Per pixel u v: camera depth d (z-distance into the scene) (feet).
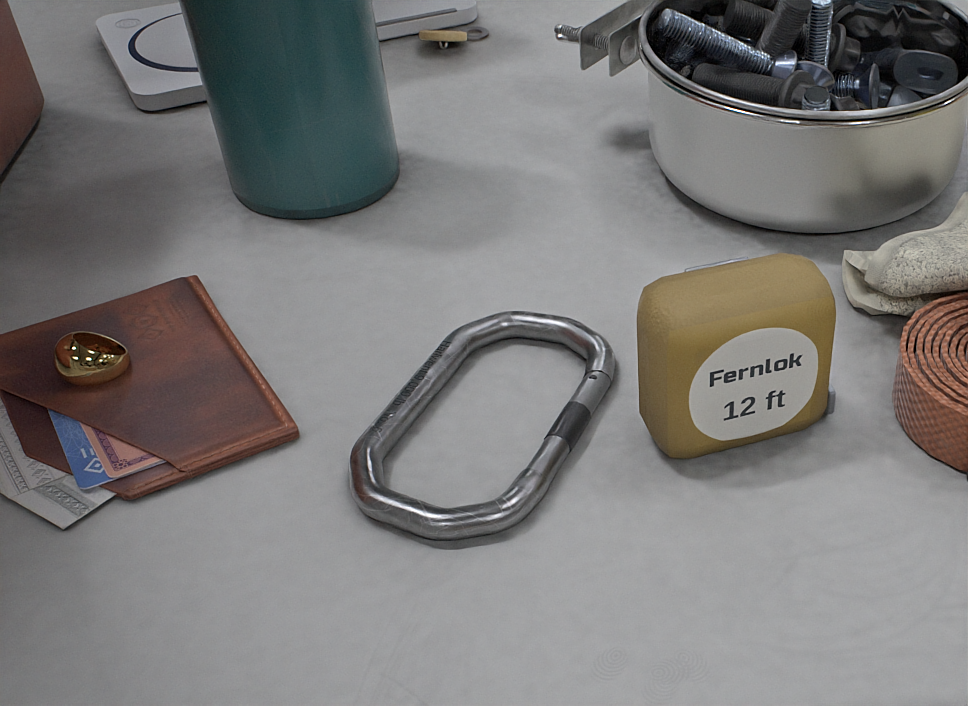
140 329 1.509
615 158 1.927
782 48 1.904
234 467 1.371
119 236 1.696
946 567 1.314
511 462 1.400
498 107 2.032
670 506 1.361
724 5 1.983
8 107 1.782
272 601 1.232
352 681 1.165
